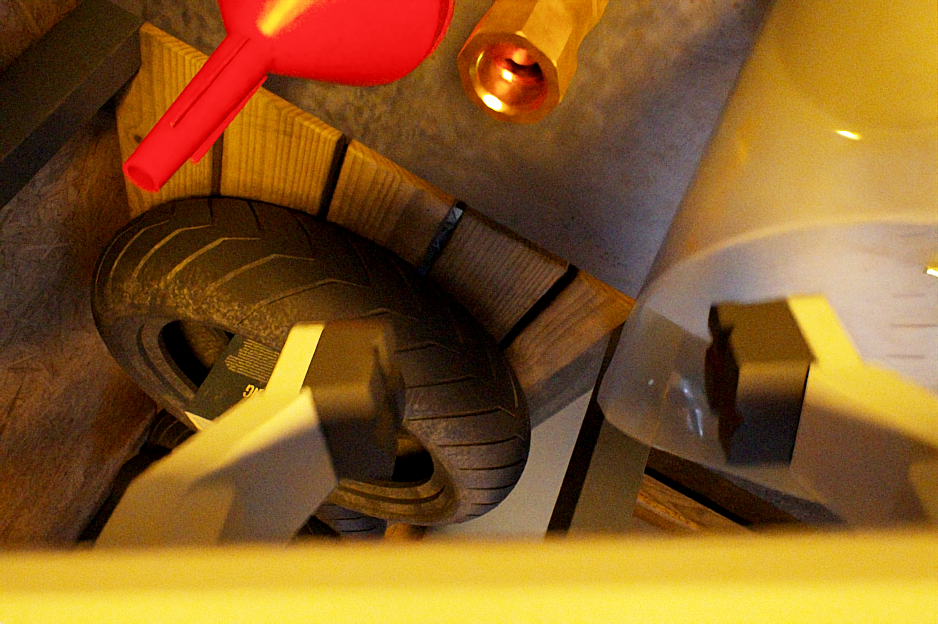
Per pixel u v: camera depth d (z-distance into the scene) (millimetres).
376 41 290
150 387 799
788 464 99
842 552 58
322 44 279
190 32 378
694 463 2432
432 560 62
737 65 277
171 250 577
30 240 619
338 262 562
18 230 593
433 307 584
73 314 787
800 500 2359
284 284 549
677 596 56
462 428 600
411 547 64
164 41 518
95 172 667
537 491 1675
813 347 91
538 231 399
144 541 77
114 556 67
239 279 553
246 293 552
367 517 1136
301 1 266
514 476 690
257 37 266
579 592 57
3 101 458
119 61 512
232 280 555
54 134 482
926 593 54
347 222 609
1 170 447
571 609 56
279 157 574
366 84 331
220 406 752
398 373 115
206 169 626
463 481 651
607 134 327
